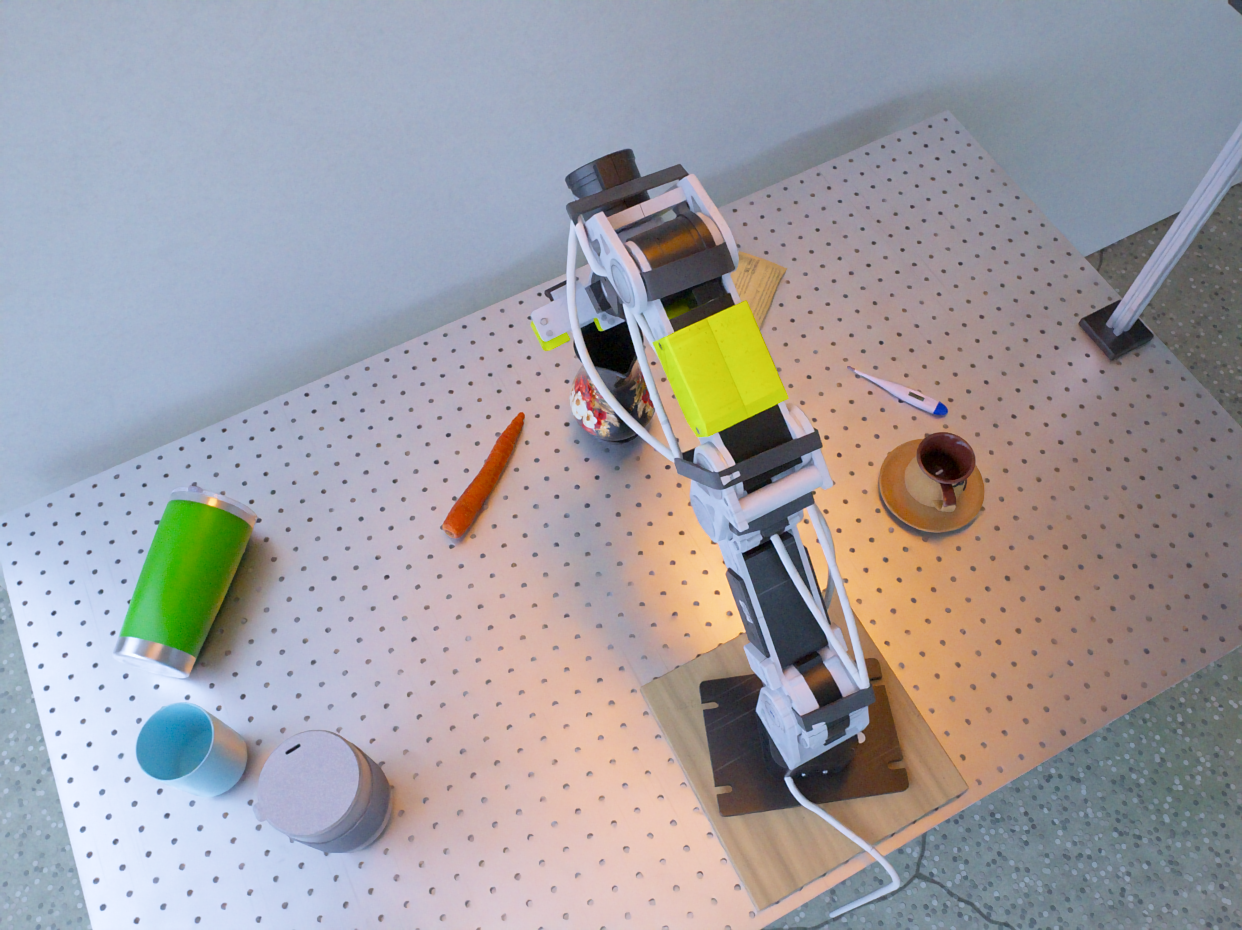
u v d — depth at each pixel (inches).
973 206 51.56
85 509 44.91
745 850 37.49
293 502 44.83
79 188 36.94
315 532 44.15
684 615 42.05
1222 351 83.72
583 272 50.22
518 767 39.41
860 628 41.23
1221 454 44.87
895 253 50.32
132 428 48.34
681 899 37.13
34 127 34.32
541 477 45.11
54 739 40.31
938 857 66.53
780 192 52.27
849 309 48.85
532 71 42.60
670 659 41.22
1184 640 41.09
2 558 43.93
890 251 50.38
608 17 42.23
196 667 41.52
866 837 37.60
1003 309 48.65
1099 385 46.61
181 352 45.90
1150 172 80.35
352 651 41.68
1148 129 74.16
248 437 46.39
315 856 38.09
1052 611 41.77
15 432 44.98
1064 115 66.71
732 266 28.32
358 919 37.07
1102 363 47.14
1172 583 42.20
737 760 38.62
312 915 37.17
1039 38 58.31
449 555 43.51
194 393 48.45
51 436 46.22
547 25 41.07
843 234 50.93
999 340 47.85
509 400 46.96
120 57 33.81
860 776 38.25
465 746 39.82
